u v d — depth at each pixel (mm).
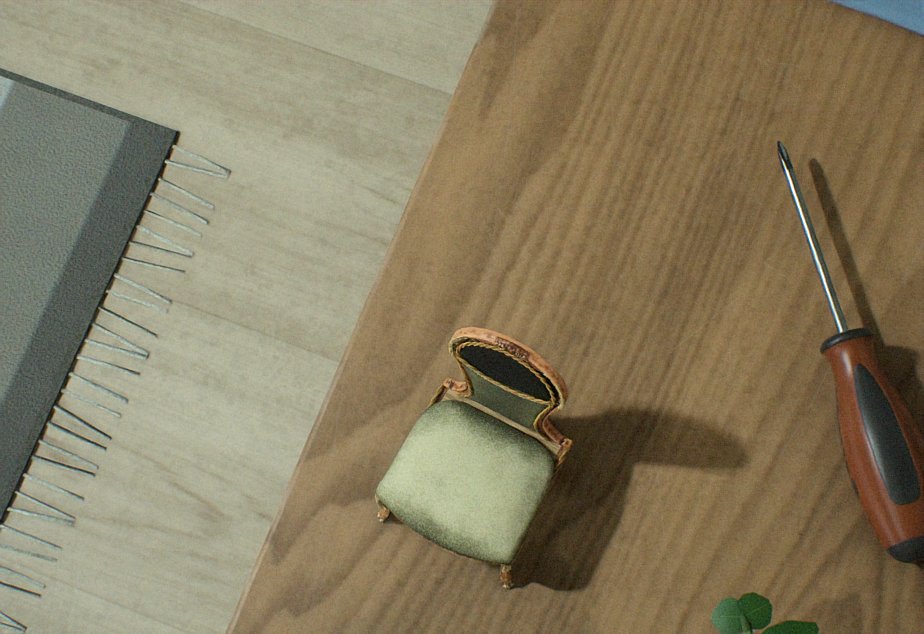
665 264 720
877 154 724
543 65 744
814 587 686
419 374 718
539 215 729
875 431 671
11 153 1315
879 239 715
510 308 721
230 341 1273
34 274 1292
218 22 1331
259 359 1269
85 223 1297
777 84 734
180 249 1291
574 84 741
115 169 1305
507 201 732
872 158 723
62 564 1246
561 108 739
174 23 1334
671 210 725
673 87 737
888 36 735
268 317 1275
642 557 694
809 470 697
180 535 1244
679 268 719
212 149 1308
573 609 692
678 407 706
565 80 742
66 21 1341
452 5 1319
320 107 1309
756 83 735
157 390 1270
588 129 736
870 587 685
